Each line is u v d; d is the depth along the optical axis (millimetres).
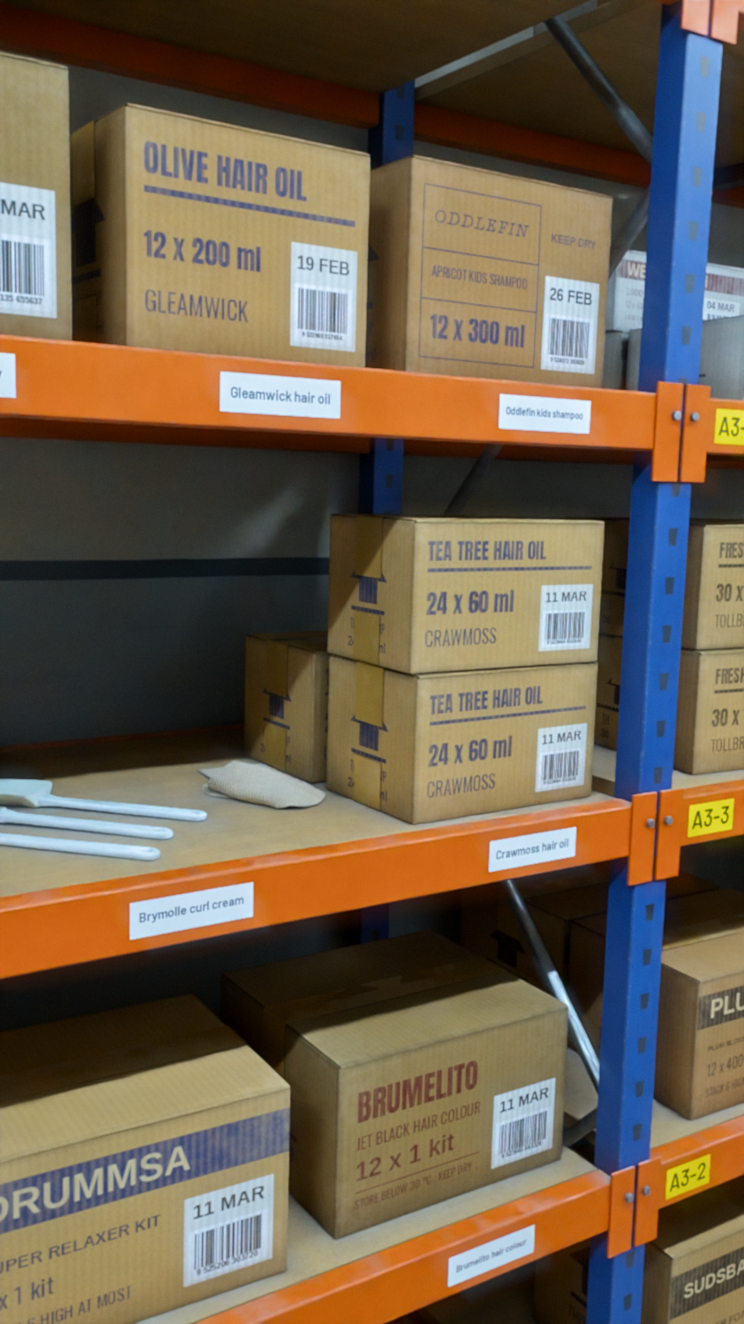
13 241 914
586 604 1276
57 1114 1096
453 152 1763
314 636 1447
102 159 993
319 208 1055
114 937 986
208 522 1633
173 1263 1121
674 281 1222
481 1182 1332
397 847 1129
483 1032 1305
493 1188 1335
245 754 1470
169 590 1616
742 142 1794
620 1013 1338
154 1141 1093
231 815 1211
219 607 1659
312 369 1014
